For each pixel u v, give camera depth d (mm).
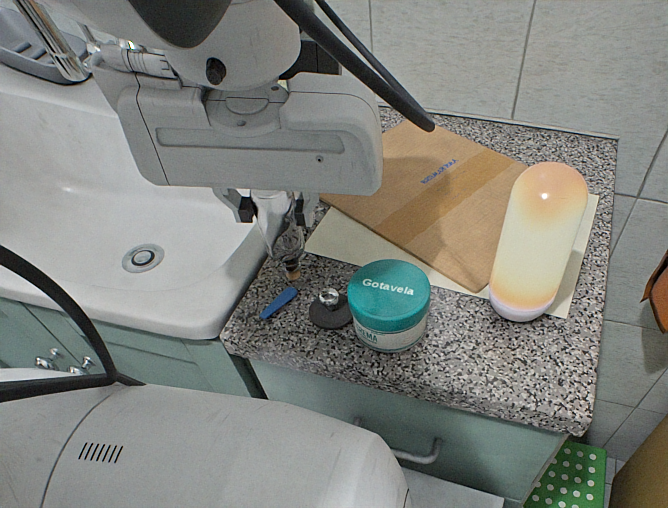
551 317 463
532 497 1091
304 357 449
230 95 335
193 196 757
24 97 706
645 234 727
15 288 507
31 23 529
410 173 580
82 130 721
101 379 187
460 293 483
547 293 420
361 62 121
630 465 1141
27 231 746
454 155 597
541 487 1103
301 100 326
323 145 352
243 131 326
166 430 172
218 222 757
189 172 373
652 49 541
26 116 722
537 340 449
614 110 596
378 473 178
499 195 554
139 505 158
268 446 169
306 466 167
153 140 348
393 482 185
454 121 649
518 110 631
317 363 451
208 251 730
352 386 492
